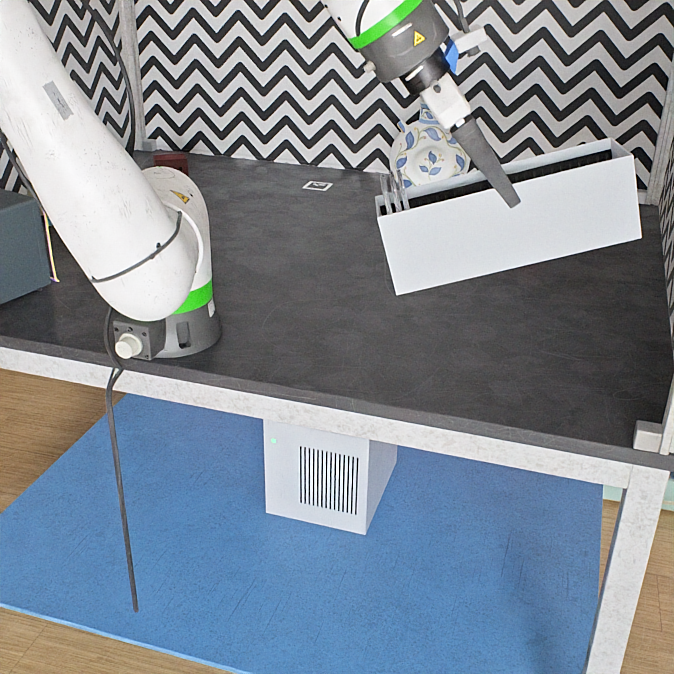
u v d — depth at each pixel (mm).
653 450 1009
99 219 925
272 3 1962
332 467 1797
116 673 1790
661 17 1729
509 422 1064
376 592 1699
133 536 1836
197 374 1171
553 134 1899
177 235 995
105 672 1792
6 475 2403
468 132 958
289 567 1759
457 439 1098
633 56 1777
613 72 1803
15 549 1793
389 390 1130
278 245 1608
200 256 1093
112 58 2064
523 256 1056
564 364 1204
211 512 1914
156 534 1844
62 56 1873
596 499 1982
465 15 1844
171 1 2036
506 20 1823
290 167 2095
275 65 2027
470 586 1719
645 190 1883
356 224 1724
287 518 1900
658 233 1708
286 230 1684
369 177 2029
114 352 1212
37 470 2427
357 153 2062
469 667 1534
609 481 1056
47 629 1895
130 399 2346
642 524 1069
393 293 1416
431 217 1033
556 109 1873
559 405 1103
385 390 1129
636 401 1115
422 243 1049
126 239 941
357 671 1522
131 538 1830
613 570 1115
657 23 1736
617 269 1530
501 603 1678
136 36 2099
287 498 1876
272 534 1850
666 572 2096
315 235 1661
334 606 1662
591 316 1349
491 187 1102
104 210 923
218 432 2206
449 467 2085
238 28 2014
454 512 1929
